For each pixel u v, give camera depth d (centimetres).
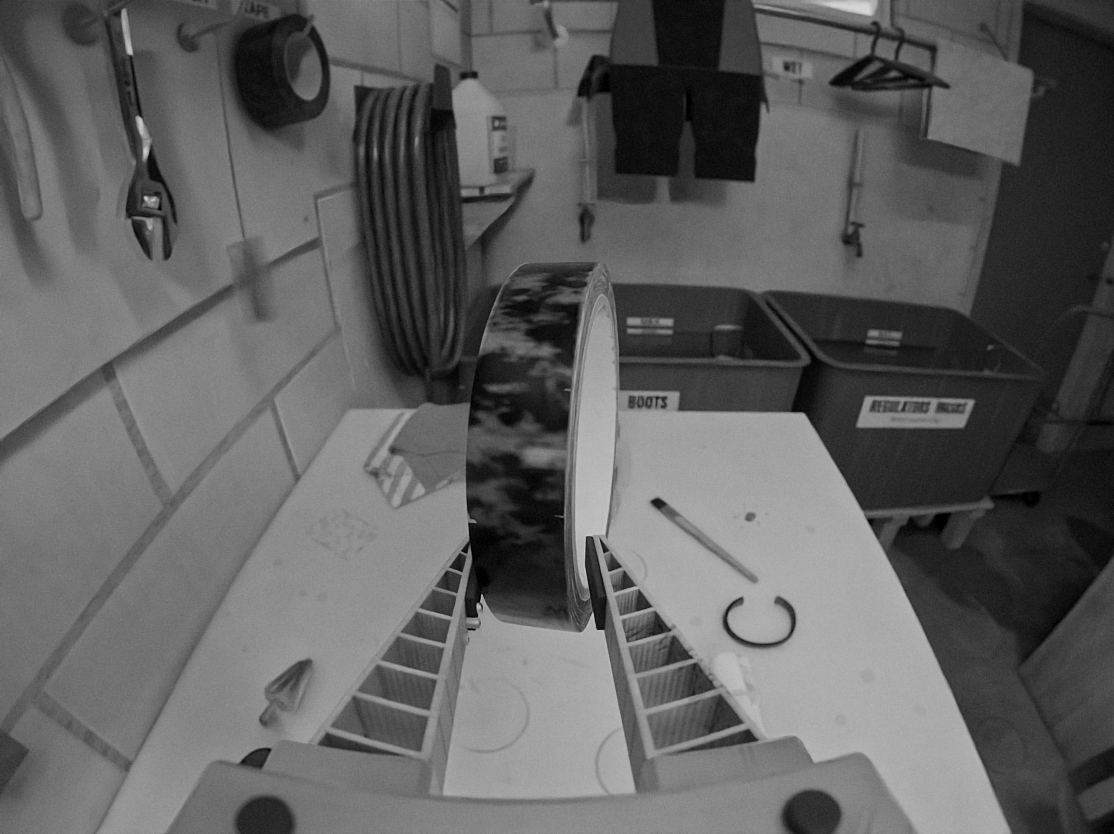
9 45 15.3
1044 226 149.4
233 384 47.0
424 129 67.6
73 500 26.1
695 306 171.9
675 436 67.1
